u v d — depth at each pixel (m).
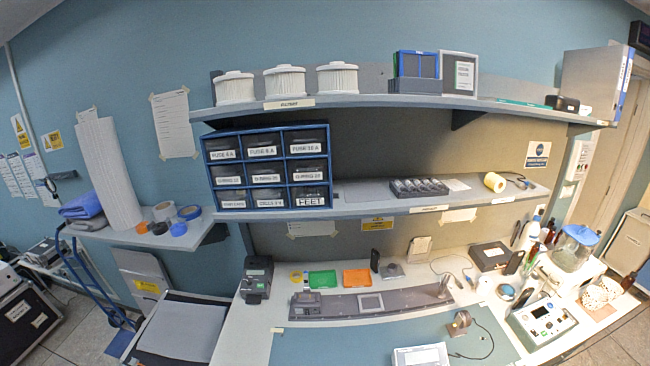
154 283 1.091
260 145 0.703
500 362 0.421
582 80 0.531
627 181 0.913
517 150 0.790
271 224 0.915
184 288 1.173
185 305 0.912
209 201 0.912
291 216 0.612
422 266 0.906
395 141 0.780
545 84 0.692
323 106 0.495
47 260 0.783
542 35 0.602
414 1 0.604
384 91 0.710
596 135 0.762
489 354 0.455
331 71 0.523
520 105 0.483
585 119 0.483
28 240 1.122
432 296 0.724
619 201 0.983
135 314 1.361
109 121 0.600
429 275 0.847
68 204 0.630
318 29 0.655
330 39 0.670
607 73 0.419
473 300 0.674
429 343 0.553
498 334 0.511
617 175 0.998
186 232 0.710
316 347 0.588
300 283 0.872
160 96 0.719
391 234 0.945
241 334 0.624
